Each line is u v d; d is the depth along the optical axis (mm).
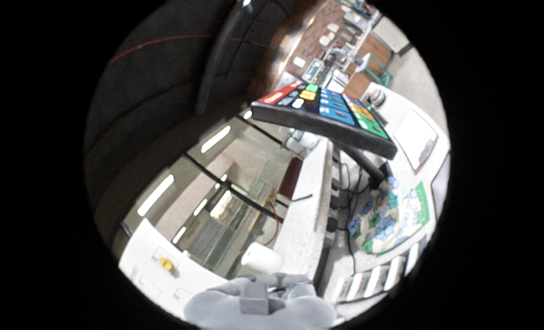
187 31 1009
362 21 1309
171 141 2059
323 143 615
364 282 104
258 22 2025
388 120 432
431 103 403
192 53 1478
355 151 338
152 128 1707
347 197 499
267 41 3086
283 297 104
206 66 1674
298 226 362
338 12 1689
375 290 54
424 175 151
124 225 894
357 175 516
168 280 125
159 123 1824
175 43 1027
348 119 192
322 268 325
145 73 944
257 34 2441
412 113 254
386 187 288
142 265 106
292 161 2914
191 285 148
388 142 154
